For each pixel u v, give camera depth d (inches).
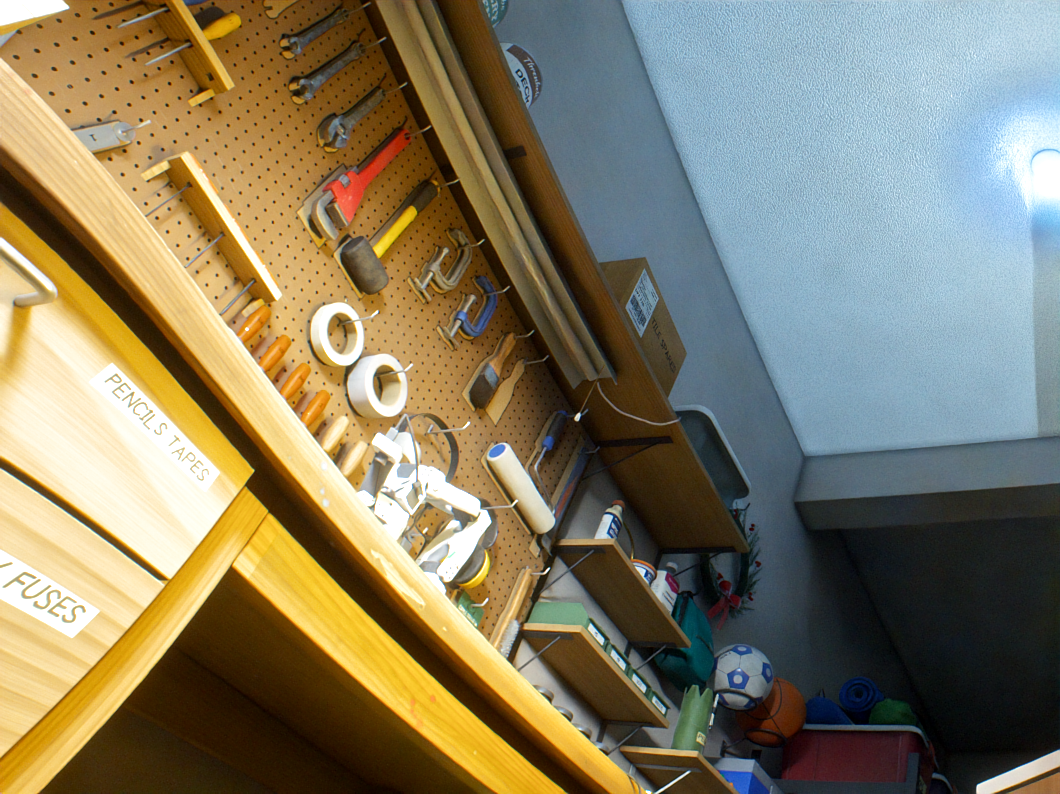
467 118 65.03
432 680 33.41
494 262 74.76
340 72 55.34
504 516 70.90
